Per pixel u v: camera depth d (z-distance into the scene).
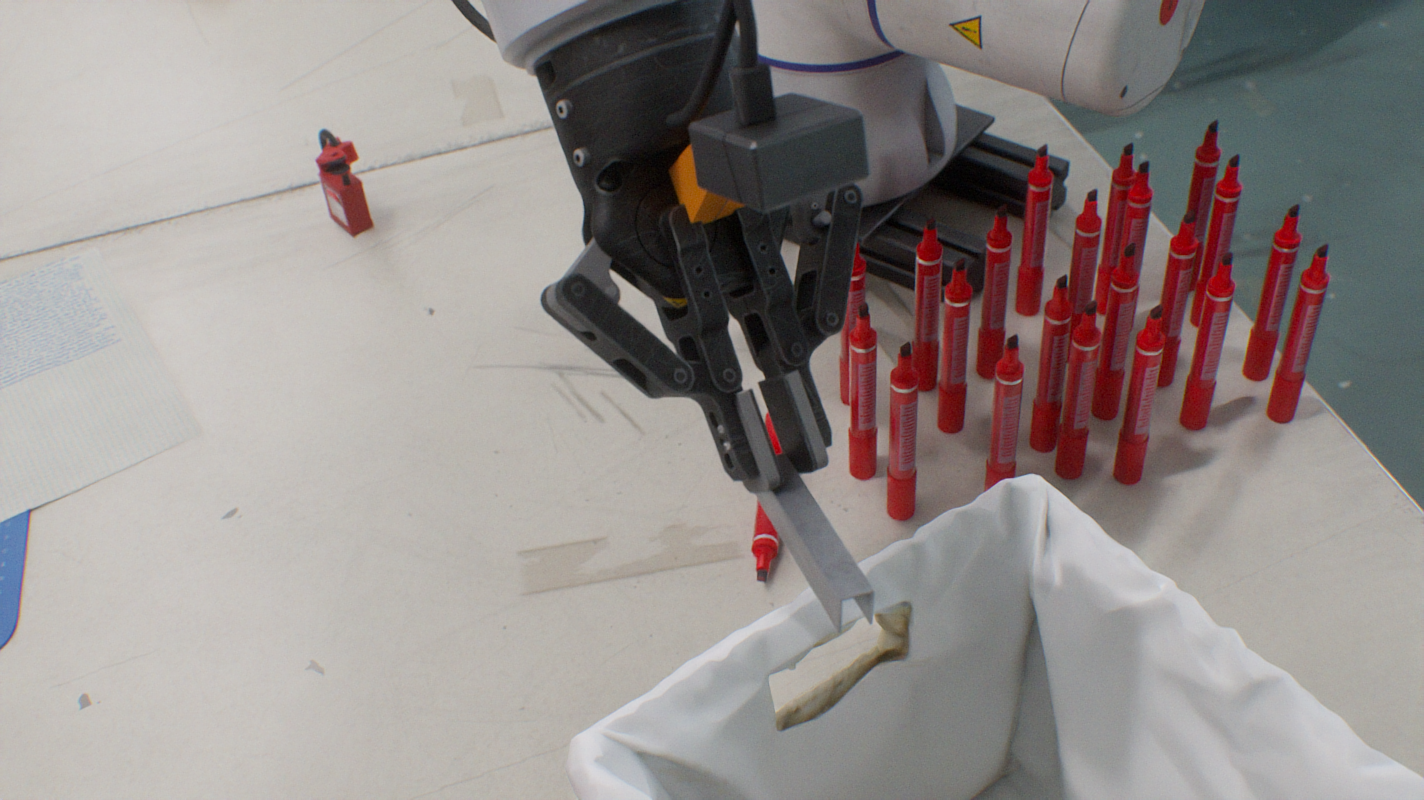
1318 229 2.288
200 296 1.196
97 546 1.005
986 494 0.699
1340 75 2.592
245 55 1.475
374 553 0.982
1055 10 0.911
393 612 0.944
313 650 0.927
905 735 0.741
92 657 0.935
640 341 0.533
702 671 0.635
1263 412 1.013
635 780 0.616
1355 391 2.029
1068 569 0.683
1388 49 2.642
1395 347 2.086
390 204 1.268
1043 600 0.690
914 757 0.754
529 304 1.156
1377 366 2.061
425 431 1.062
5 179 1.347
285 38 1.494
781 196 0.469
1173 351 1.014
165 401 1.106
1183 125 2.515
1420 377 2.039
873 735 0.722
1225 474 0.975
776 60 1.082
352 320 1.159
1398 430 1.971
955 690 0.736
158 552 0.997
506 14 0.529
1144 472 0.981
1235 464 0.980
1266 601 0.898
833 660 0.892
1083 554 0.675
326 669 0.915
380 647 0.924
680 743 0.627
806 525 0.539
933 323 1.011
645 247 0.538
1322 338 2.110
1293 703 0.602
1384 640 0.870
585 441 1.042
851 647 0.898
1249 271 2.228
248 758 0.872
